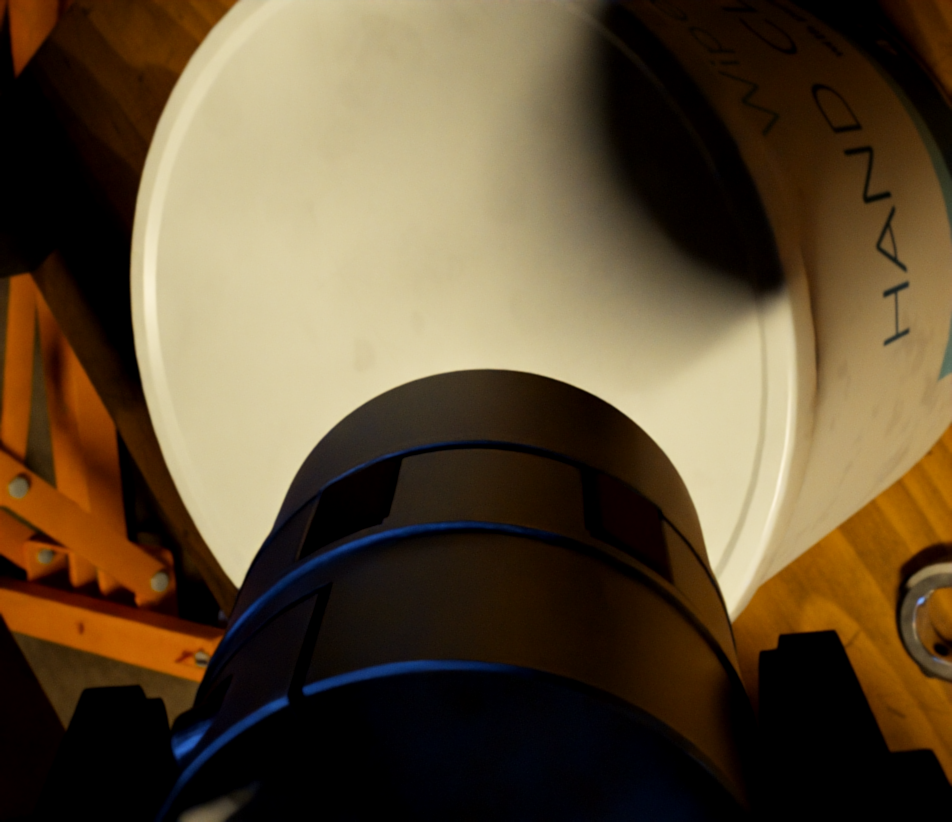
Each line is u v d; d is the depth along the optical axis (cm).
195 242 35.1
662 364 29.0
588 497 16.0
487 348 31.2
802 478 28.6
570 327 30.0
